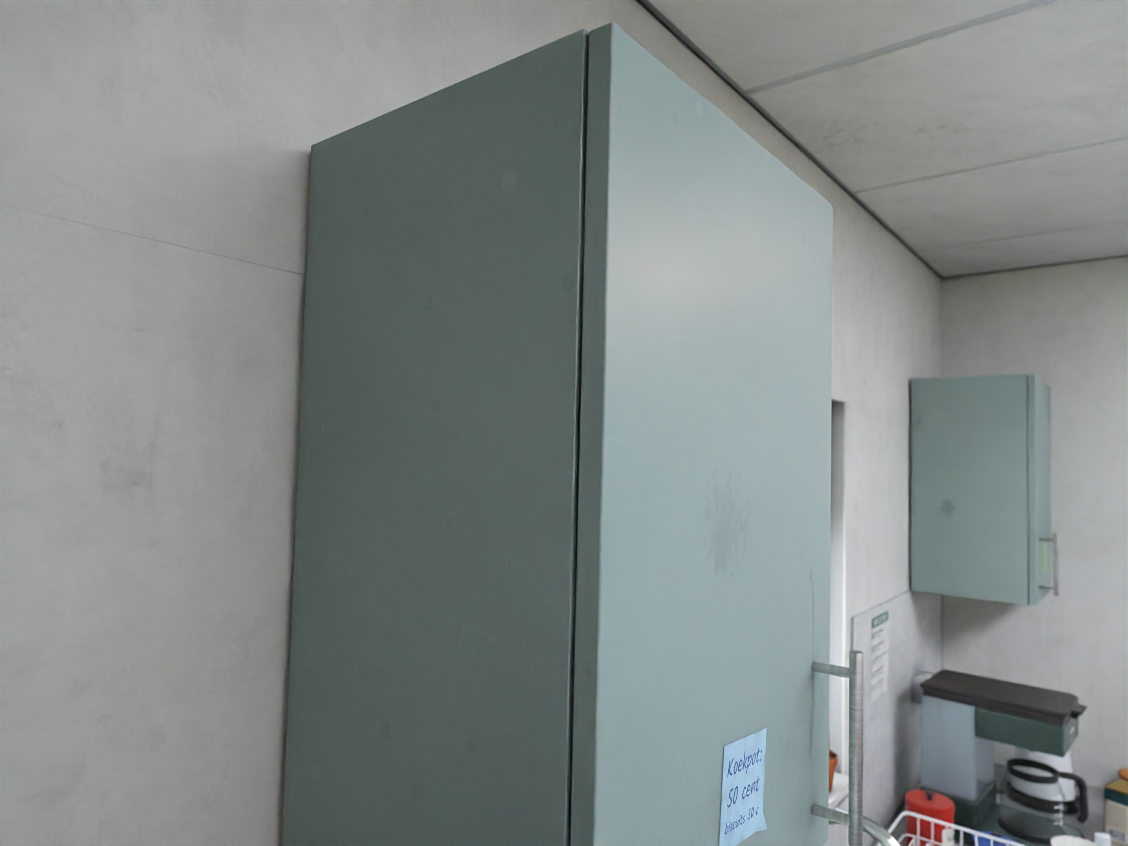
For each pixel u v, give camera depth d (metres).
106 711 0.512
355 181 0.588
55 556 0.489
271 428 0.610
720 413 0.541
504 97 0.489
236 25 0.590
